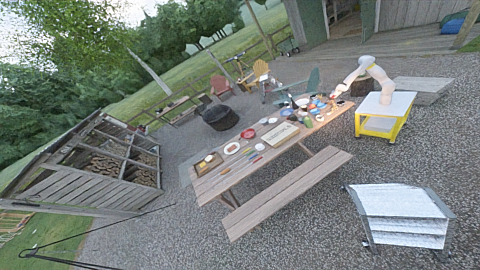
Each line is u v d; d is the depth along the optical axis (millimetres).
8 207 1746
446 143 1625
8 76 32262
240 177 1631
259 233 1759
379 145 1913
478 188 1291
